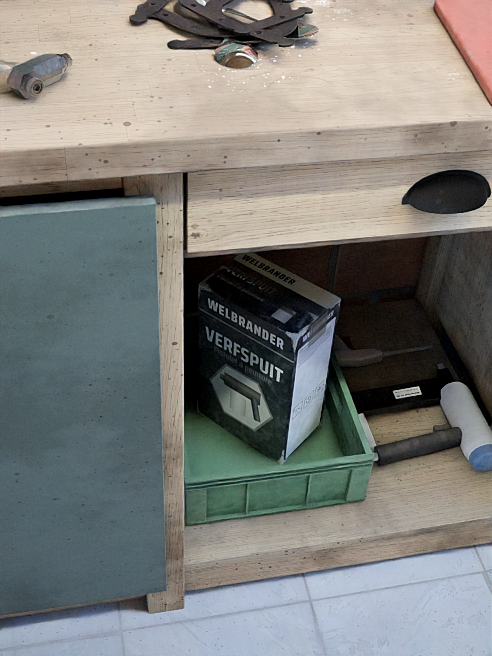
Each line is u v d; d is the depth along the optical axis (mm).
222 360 1473
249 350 1412
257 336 1379
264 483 1411
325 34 1004
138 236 909
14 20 996
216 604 1473
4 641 1406
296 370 1380
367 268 1841
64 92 881
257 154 857
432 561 1552
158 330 1003
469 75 948
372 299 1907
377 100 897
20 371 1003
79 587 1324
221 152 847
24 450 1094
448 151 900
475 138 896
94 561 1286
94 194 1466
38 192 877
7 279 913
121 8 1030
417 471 1545
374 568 1536
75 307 956
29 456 1103
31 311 948
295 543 1428
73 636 1419
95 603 1424
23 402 1037
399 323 1822
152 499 1213
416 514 1479
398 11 1060
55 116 846
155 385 1063
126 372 1038
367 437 1567
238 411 1521
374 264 1838
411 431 1611
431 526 1463
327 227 975
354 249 1799
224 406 1540
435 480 1533
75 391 1042
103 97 877
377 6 1068
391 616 1471
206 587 1458
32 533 1211
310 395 1480
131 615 1451
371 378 1704
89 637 1420
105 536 1249
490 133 895
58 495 1166
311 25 997
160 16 1005
